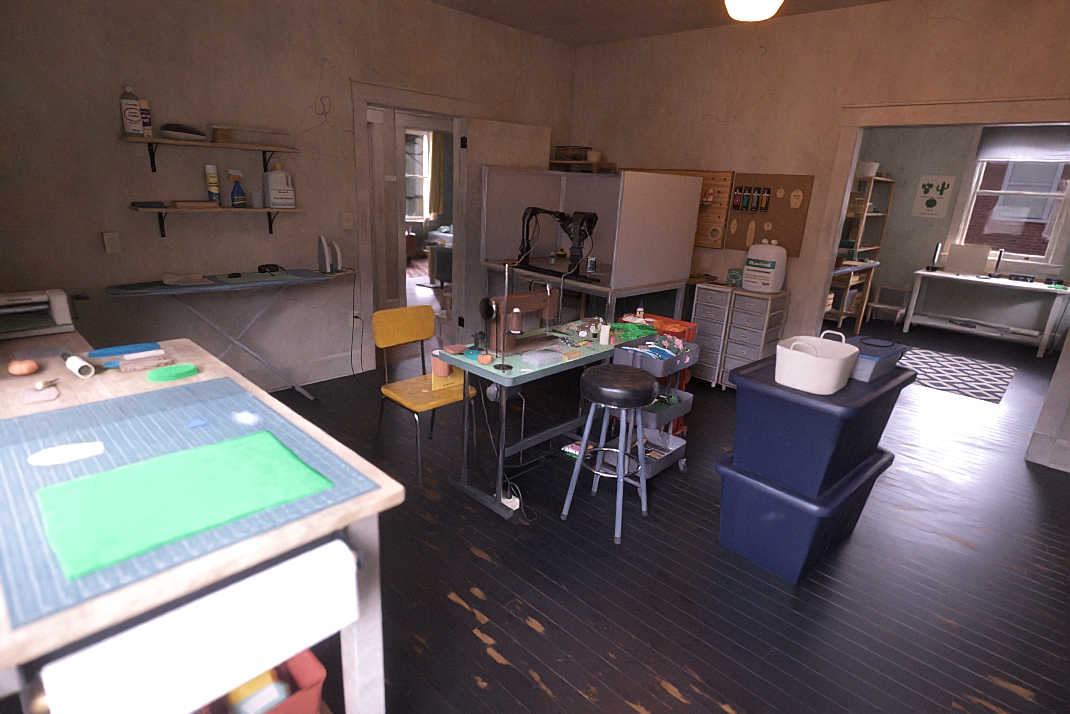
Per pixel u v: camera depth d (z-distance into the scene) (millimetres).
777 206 4427
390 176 6033
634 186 3598
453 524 2656
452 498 2869
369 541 1254
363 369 4613
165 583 924
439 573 2324
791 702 1820
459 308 5239
